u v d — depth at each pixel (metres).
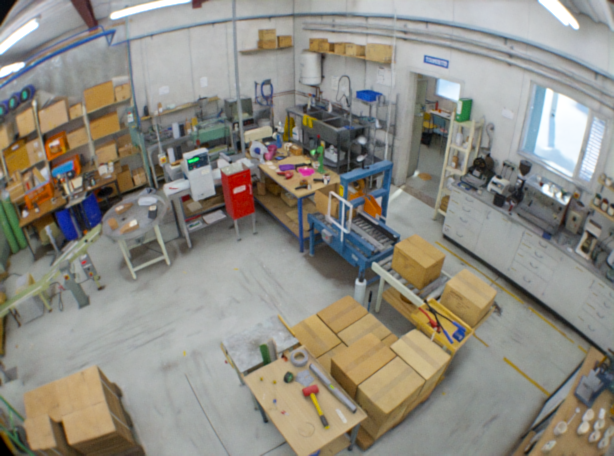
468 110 3.986
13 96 2.979
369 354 2.317
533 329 3.200
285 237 4.613
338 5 5.173
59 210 4.093
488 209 3.737
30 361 2.476
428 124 7.431
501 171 3.992
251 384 2.009
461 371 2.880
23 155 3.725
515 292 3.702
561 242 2.977
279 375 2.078
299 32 6.413
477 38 3.448
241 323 3.399
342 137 5.843
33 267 3.837
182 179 4.118
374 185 5.834
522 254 3.488
